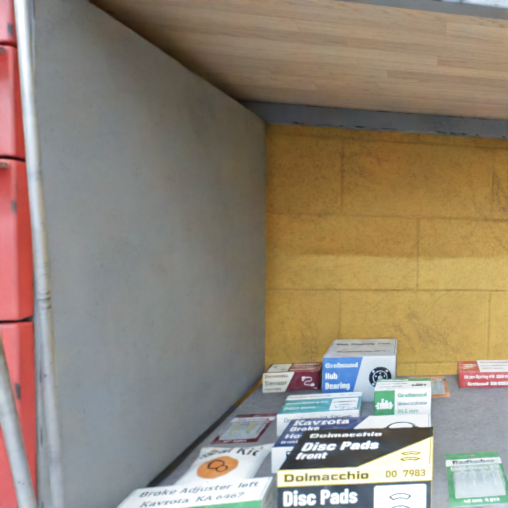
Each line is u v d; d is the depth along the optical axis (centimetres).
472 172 118.8
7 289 40.4
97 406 50.9
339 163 112.9
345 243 114.2
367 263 115.4
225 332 83.8
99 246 50.7
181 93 66.9
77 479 48.2
